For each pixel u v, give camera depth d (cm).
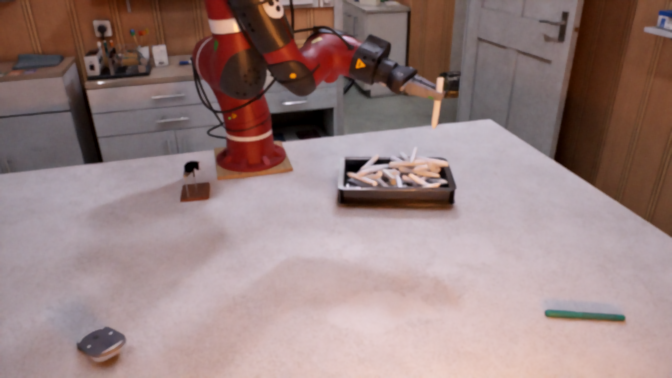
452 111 444.4
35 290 102.9
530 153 158.9
